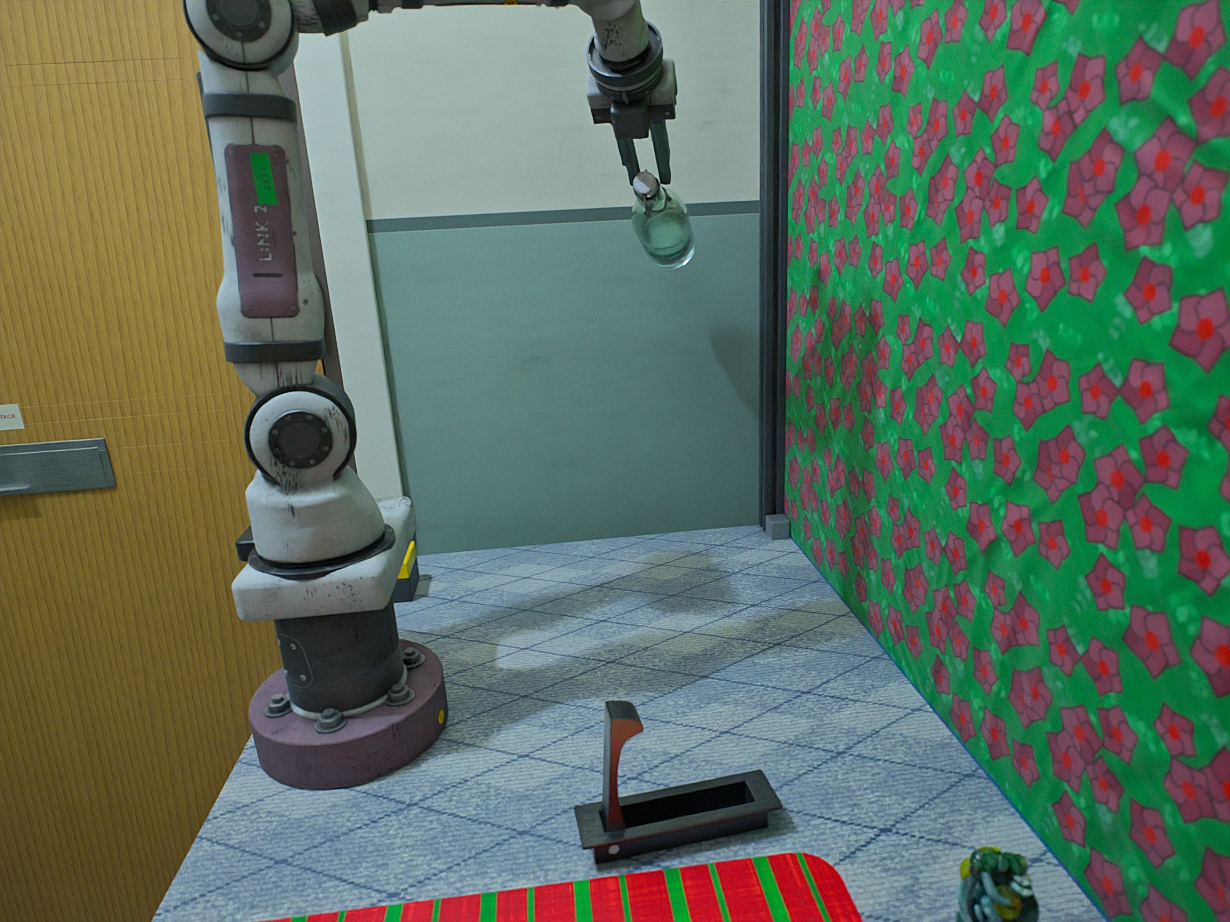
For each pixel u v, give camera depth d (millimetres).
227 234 569
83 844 1266
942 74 604
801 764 648
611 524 1206
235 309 574
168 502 1121
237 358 585
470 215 1053
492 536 1189
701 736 689
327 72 973
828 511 937
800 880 533
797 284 981
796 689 750
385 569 634
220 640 1191
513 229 1064
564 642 855
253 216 566
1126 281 433
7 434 1067
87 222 1004
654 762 659
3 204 986
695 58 1029
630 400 1153
